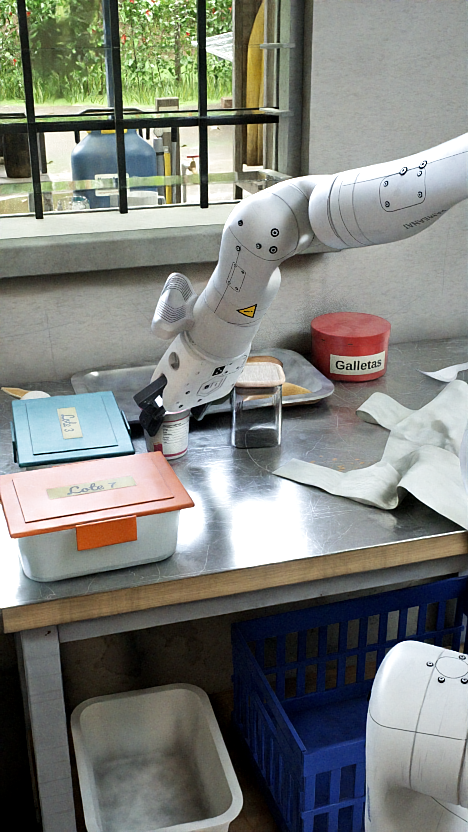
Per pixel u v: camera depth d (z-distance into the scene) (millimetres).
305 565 995
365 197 819
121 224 1437
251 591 1017
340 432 1272
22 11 1354
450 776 573
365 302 1562
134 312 1455
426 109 1461
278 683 1611
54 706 995
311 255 1501
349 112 1428
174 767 1539
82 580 952
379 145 1462
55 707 996
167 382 1083
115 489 974
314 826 1421
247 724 1535
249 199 904
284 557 990
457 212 1545
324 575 1008
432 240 1552
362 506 1088
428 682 590
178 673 1753
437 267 1574
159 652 1721
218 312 1000
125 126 1468
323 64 1388
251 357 1452
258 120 1524
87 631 978
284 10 1402
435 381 1439
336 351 1423
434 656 608
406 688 590
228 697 1698
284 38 1416
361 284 1547
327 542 1016
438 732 574
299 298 1525
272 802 1440
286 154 1467
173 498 959
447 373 1454
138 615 988
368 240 847
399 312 1587
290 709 1641
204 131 1494
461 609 1681
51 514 928
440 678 589
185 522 1056
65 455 1050
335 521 1057
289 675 1832
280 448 1228
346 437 1258
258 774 1495
